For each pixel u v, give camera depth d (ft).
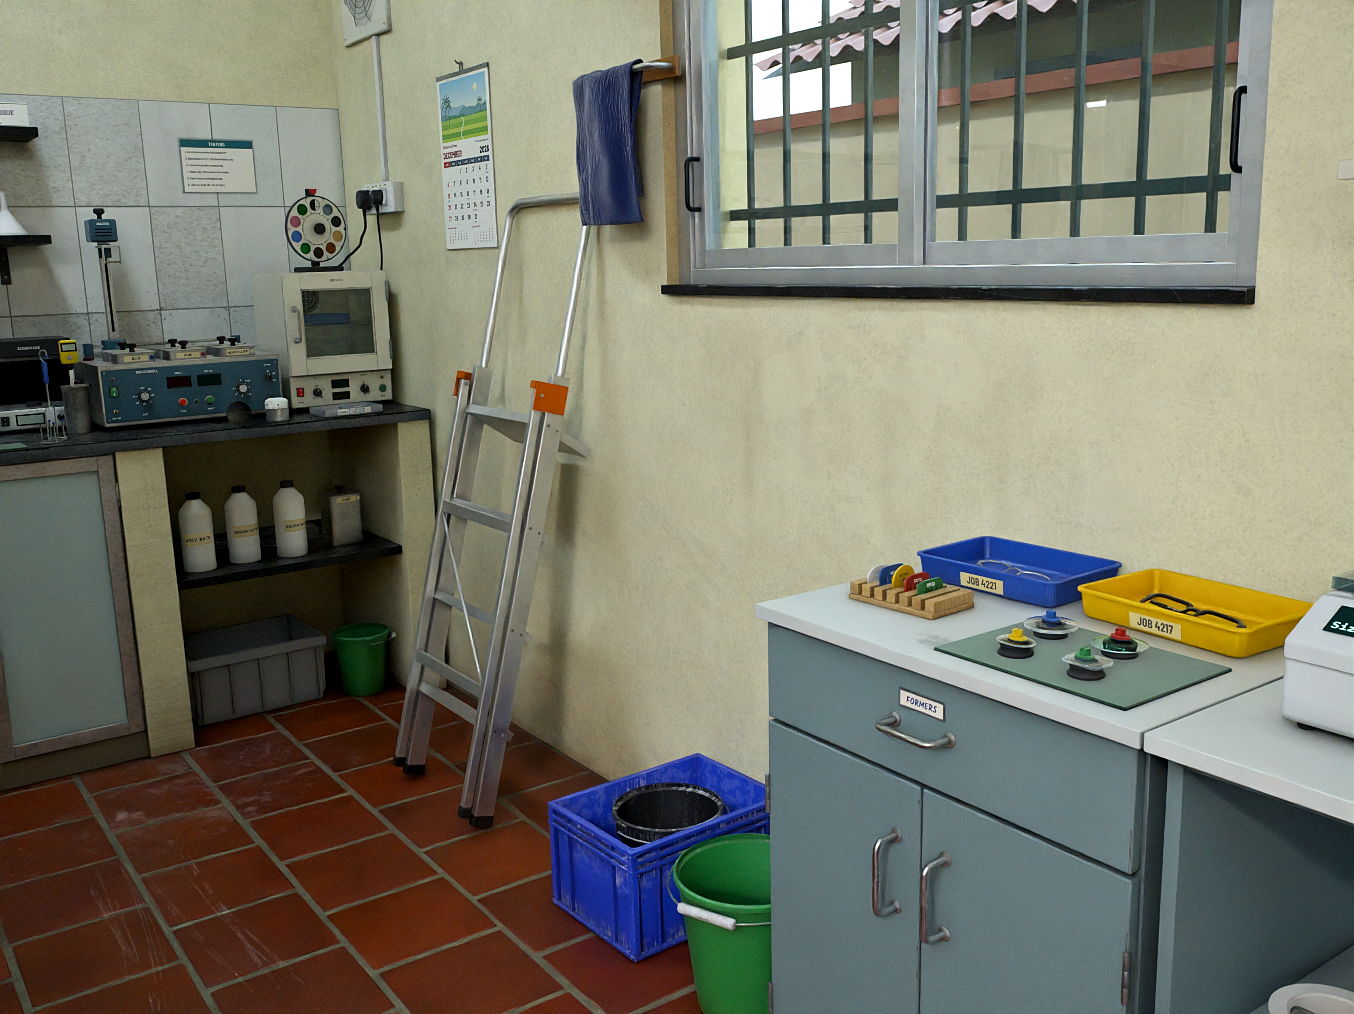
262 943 7.878
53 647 10.339
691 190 8.386
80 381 11.314
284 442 13.123
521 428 9.611
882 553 7.185
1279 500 5.191
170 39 11.915
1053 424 6.077
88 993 7.387
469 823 9.323
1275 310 5.094
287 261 12.841
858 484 7.270
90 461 10.277
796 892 5.819
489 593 11.552
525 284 10.191
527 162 9.892
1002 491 6.396
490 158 10.345
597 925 7.904
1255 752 3.900
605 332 9.294
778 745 5.777
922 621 5.366
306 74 12.701
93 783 10.408
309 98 12.753
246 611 13.152
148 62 11.833
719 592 8.557
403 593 12.237
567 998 7.208
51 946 7.909
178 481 12.555
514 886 8.511
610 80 8.300
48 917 8.267
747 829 7.953
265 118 12.506
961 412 6.549
